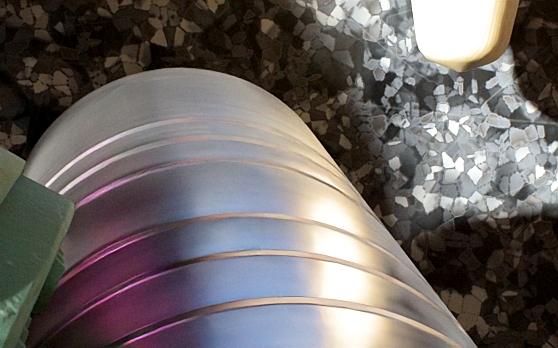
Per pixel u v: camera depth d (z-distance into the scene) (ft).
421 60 0.559
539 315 0.572
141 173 0.287
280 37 0.542
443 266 0.561
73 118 0.376
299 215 0.252
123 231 0.250
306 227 0.244
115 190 0.280
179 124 0.323
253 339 0.186
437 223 0.560
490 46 0.483
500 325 0.567
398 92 0.556
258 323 0.192
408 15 0.557
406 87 0.557
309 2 0.546
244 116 0.340
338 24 0.549
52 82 0.518
